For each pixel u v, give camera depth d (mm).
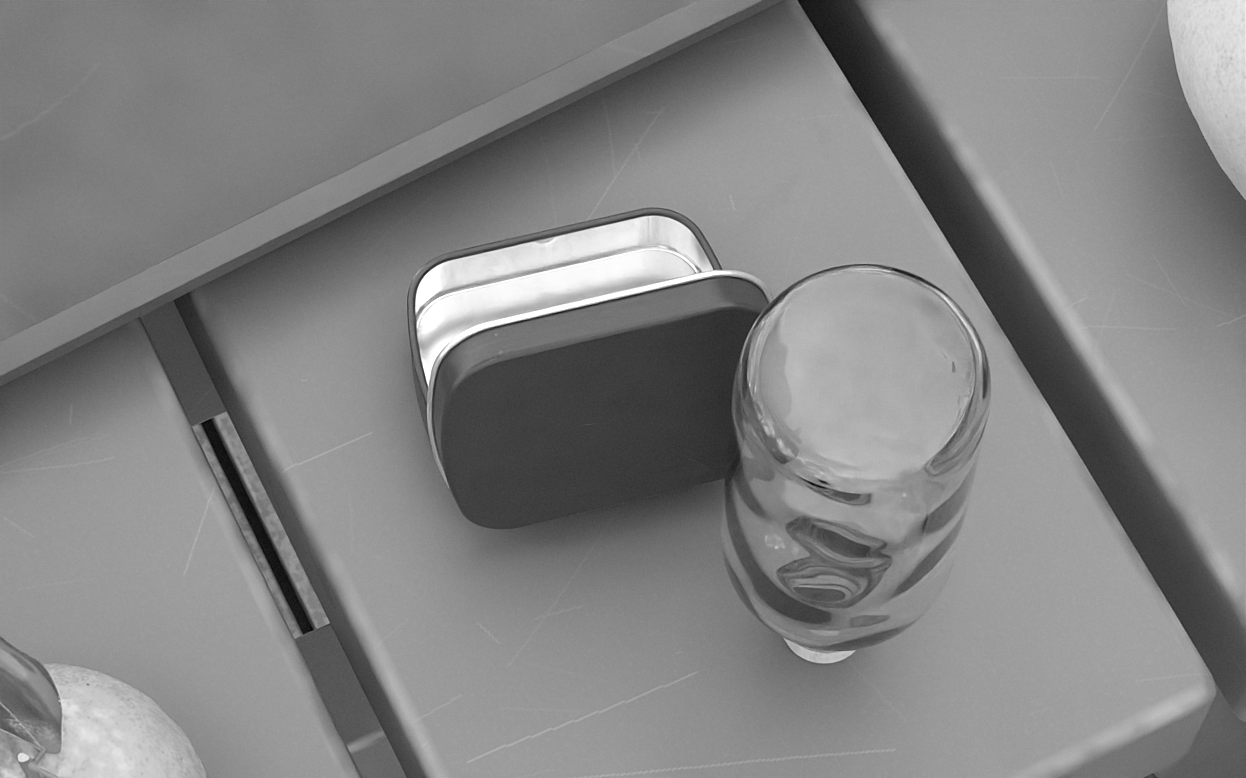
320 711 564
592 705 565
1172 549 595
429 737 562
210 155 614
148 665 567
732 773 559
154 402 591
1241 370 596
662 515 582
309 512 582
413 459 586
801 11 633
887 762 560
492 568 577
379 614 572
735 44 628
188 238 605
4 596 573
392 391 593
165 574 575
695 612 573
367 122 617
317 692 567
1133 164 617
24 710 512
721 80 624
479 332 535
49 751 510
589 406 547
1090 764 565
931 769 560
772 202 612
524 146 617
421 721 563
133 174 612
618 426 553
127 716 524
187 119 617
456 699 565
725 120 620
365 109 619
